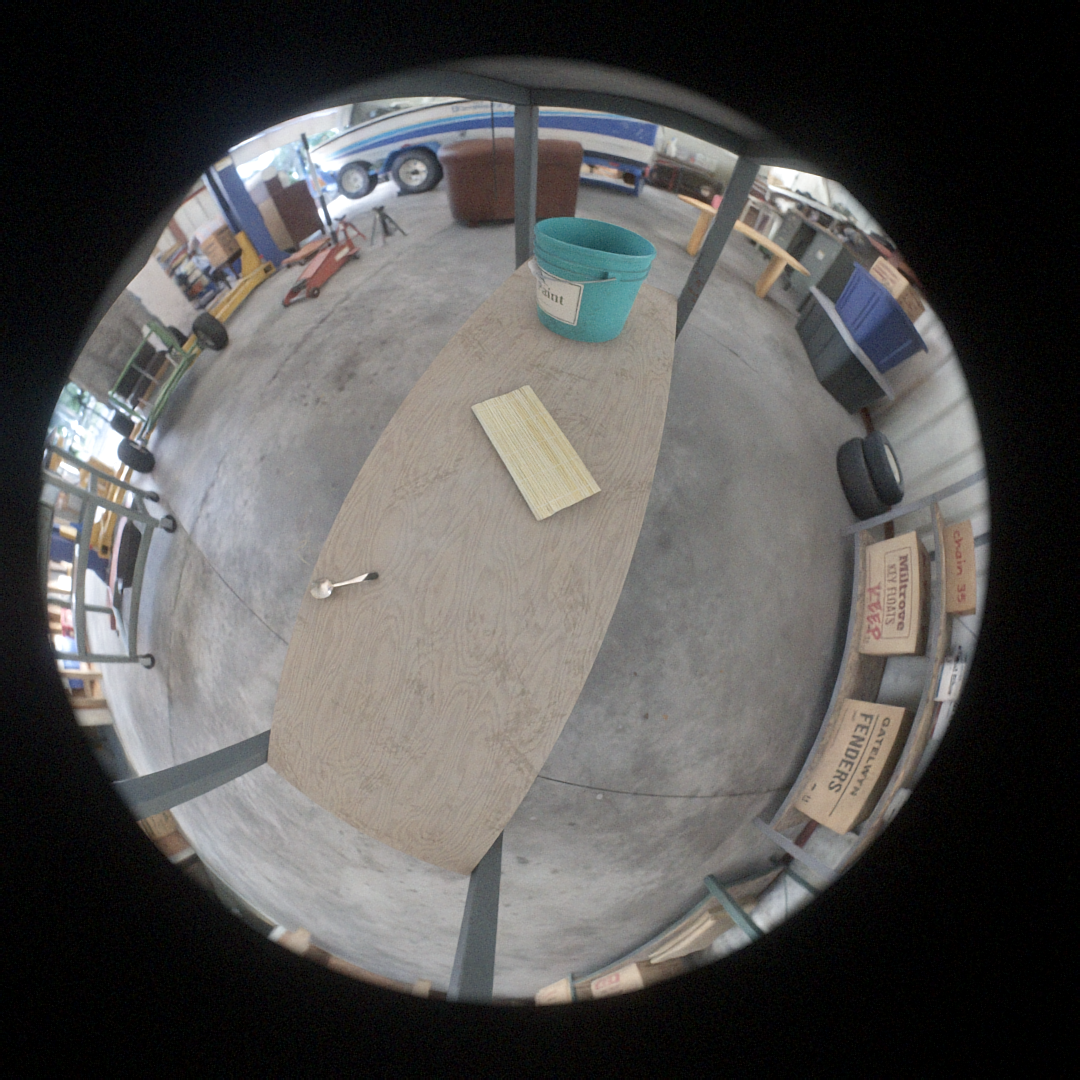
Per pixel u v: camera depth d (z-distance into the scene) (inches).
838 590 23.66
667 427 28.90
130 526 18.09
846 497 26.84
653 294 23.98
